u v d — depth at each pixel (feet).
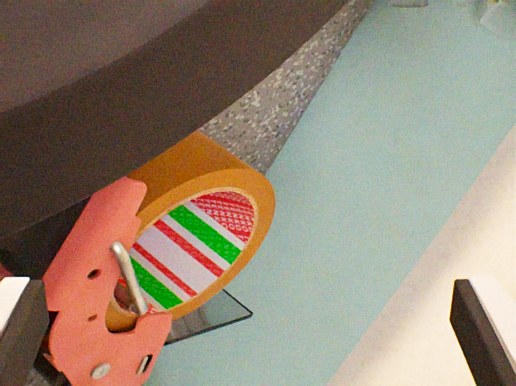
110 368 1.306
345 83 1.574
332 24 1.482
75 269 1.103
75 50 0.523
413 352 1.482
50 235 1.095
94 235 1.086
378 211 1.530
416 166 1.489
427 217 1.475
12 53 0.493
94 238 1.088
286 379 1.632
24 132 0.543
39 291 0.384
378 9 1.537
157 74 0.591
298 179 1.628
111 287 1.178
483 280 0.389
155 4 0.541
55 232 1.093
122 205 1.079
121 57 0.552
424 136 1.482
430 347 1.464
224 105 0.681
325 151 1.596
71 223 1.096
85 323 1.193
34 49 0.502
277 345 1.646
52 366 1.256
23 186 0.584
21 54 0.498
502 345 0.338
